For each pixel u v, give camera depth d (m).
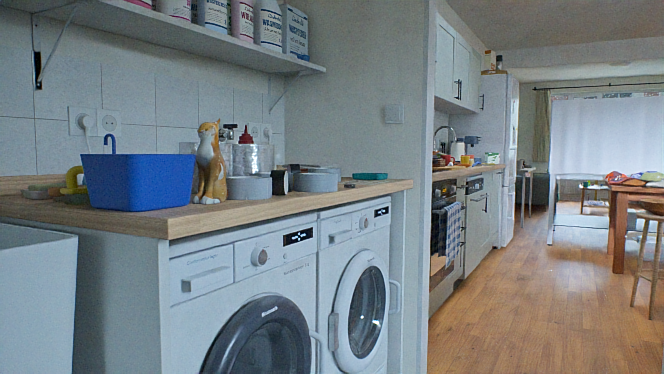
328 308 1.487
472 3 4.762
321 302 1.444
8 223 1.042
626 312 2.952
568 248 4.924
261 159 1.434
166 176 0.901
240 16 1.607
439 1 4.496
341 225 1.533
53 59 1.245
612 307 3.047
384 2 1.945
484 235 4.091
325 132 2.128
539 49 6.709
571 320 2.808
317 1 2.098
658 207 2.791
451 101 3.748
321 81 2.119
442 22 3.407
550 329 2.663
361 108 2.032
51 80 1.243
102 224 0.871
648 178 3.721
